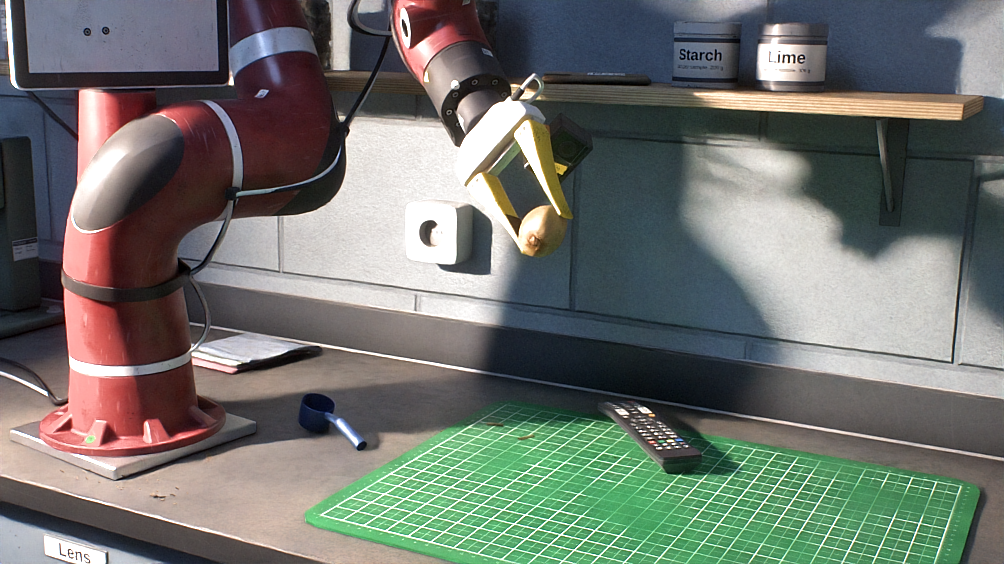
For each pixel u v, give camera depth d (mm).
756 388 1482
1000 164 1321
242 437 1383
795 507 1202
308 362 1699
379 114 1688
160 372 1314
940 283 1374
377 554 1082
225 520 1150
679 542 1114
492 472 1281
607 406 1446
